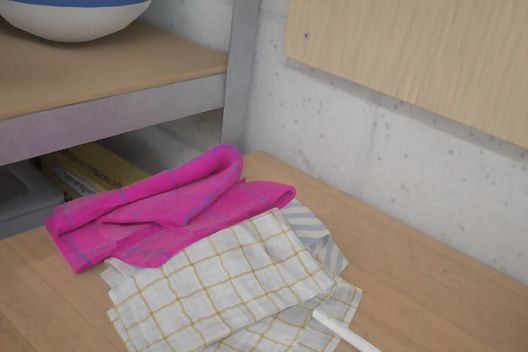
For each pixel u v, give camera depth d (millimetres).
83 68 590
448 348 445
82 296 446
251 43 661
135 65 617
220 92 659
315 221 514
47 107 509
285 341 422
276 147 710
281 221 488
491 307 496
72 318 424
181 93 616
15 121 489
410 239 576
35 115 501
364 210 614
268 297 444
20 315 419
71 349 398
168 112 613
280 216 492
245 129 737
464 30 500
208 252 448
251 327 428
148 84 582
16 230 657
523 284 531
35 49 625
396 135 596
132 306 423
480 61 498
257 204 510
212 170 549
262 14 671
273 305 438
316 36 605
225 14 709
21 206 652
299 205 527
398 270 527
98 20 597
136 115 583
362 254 543
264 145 723
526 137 489
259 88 704
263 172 661
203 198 493
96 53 637
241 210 502
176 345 398
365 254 543
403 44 542
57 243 492
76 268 461
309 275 467
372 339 444
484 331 467
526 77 476
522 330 473
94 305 439
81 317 426
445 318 476
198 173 540
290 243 479
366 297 488
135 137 899
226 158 552
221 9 712
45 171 855
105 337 412
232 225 488
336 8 580
